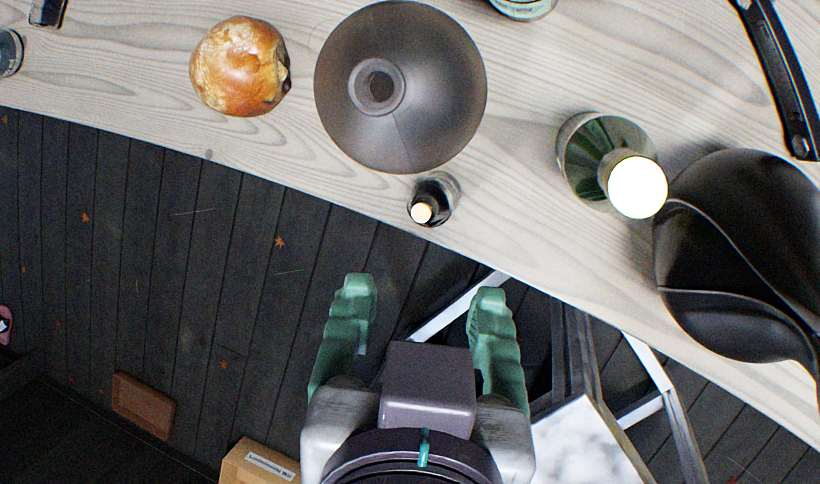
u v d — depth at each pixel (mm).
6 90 618
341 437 186
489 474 165
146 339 2014
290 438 1926
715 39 272
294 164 508
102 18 508
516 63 369
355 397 199
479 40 373
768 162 220
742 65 269
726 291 238
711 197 244
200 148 544
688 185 268
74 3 510
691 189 263
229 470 2033
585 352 535
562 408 469
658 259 313
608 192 210
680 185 278
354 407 195
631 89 333
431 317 1334
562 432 480
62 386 2411
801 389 358
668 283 302
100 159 1692
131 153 1626
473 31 371
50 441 2143
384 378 176
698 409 1187
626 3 297
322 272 1542
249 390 1903
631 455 467
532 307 1302
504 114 396
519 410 189
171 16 476
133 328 2018
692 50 289
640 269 401
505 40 363
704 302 260
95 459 2125
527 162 408
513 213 436
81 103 579
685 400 1196
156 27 490
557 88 364
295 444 1929
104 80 550
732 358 279
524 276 459
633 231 390
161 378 2083
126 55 521
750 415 1109
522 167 412
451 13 370
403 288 1451
